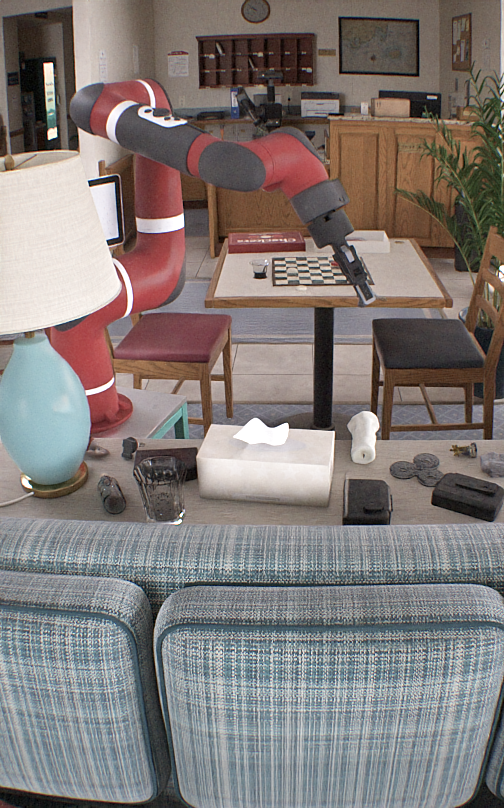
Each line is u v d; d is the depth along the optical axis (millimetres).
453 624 857
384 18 6557
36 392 1166
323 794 914
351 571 970
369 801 918
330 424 2923
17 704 903
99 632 881
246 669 857
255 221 5601
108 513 1226
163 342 2689
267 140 1181
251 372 3592
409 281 2439
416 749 882
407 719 865
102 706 896
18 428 1176
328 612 885
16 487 1299
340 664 848
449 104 5953
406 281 2439
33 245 995
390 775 899
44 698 895
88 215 1070
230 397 3116
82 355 1563
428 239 5296
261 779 906
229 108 7115
